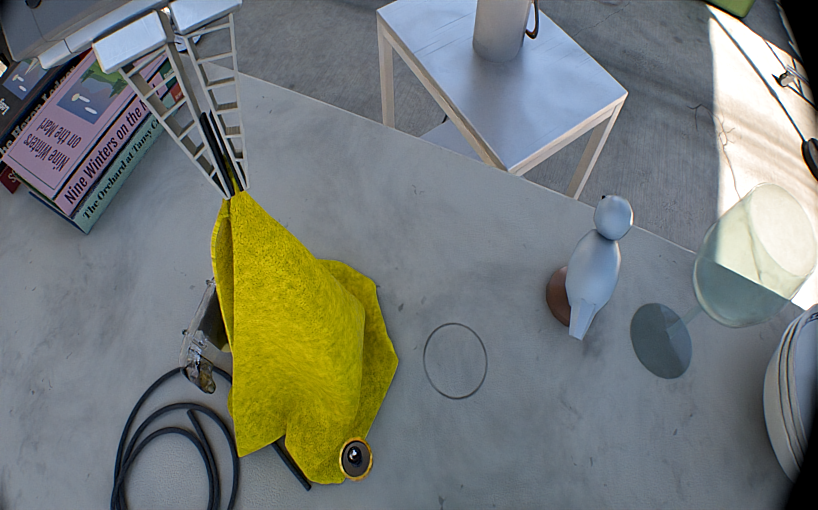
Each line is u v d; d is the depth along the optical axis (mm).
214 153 171
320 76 1653
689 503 310
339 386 302
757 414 334
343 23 1801
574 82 695
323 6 1868
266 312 245
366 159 481
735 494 308
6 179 477
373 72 1649
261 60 1719
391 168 474
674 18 1773
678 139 1444
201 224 452
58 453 348
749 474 313
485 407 355
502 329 385
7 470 338
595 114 664
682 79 1586
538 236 427
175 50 161
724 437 329
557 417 348
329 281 263
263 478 338
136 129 482
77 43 134
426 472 335
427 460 339
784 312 374
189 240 444
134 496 332
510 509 320
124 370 382
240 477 338
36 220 469
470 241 427
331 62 1688
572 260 343
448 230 434
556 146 662
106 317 407
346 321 284
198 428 352
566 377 363
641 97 1542
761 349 360
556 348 375
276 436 340
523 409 353
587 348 373
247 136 506
